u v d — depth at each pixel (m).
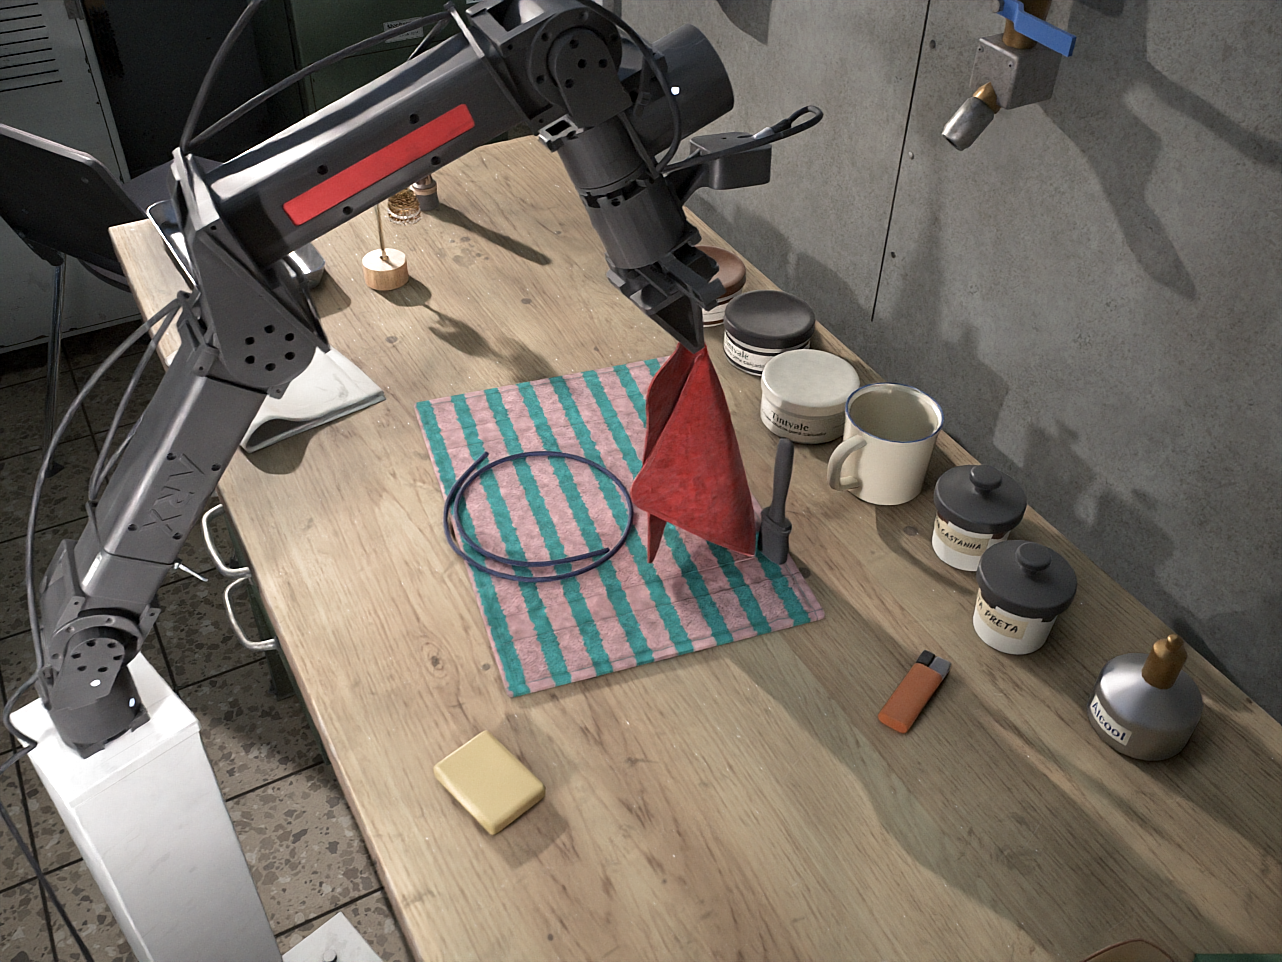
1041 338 1.077
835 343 1.291
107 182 1.694
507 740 0.895
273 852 1.763
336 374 1.221
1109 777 0.882
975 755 0.894
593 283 1.369
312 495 1.092
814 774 0.879
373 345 1.269
